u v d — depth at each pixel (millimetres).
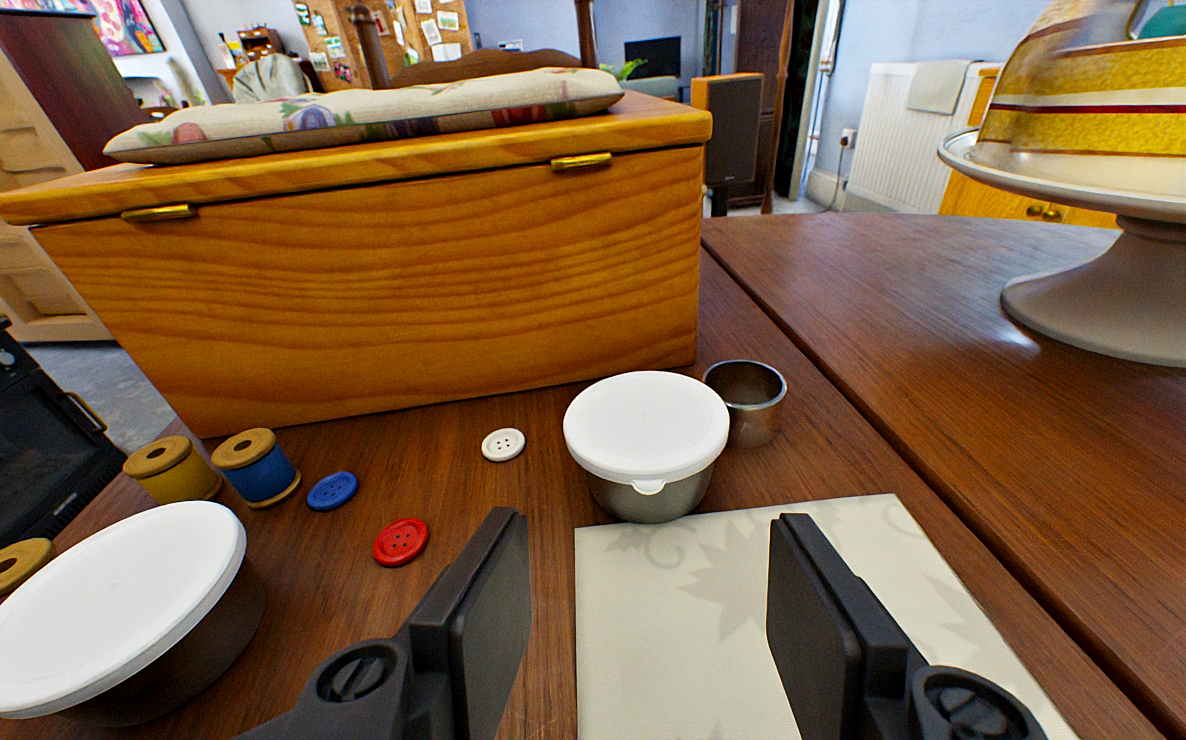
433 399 295
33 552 186
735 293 393
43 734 161
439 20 3642
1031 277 338
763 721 143
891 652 59
